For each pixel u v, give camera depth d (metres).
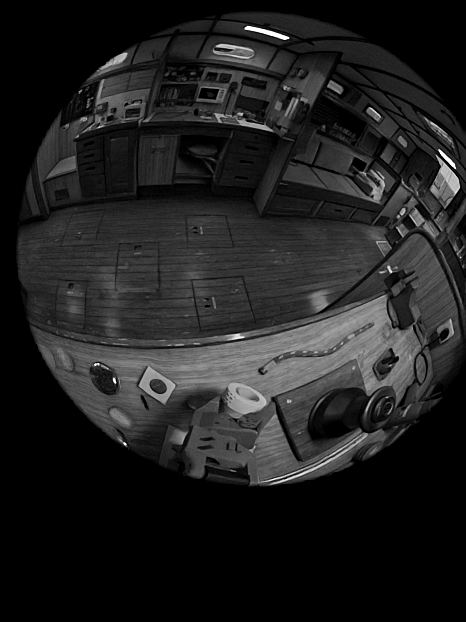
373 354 0.399
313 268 1.791
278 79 1.376
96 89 0.646
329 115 2.282
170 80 1.166
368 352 0.401
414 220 2.369
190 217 1.719
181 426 0.191
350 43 0.386
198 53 0.881
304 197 1.951
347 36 0.298
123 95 0.962
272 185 1.770
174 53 0.780
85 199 1.324
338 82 1.364
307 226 2.171
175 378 0.260
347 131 2.149
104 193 1.394
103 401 0.149
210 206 1.889
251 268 1.580
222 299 1.335
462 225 1.592
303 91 1.164
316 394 0.286
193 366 0.288
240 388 0.207
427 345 0.465
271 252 1.754
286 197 1.905
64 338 0.182
